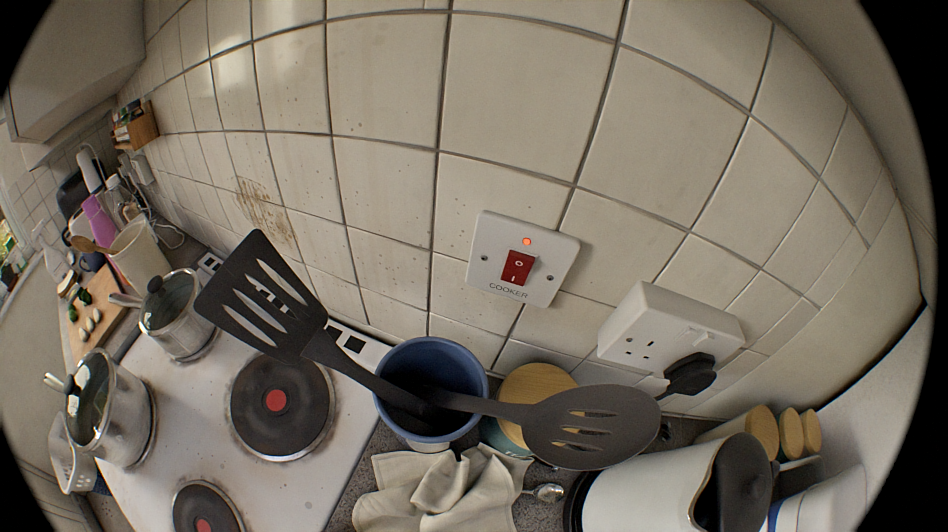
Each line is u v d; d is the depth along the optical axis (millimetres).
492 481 246
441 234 245
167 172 384
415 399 246
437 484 249
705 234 152
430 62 147
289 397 330
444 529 212
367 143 204
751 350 195
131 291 362
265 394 323
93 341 218
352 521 202
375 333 434
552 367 279
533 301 250
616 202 171
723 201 131
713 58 79
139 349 295
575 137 152
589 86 127
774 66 54
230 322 145
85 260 327
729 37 63
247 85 190
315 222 295
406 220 247
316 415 318
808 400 183
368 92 173
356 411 341
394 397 228
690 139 119
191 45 157
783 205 102
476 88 152
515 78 140
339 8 128
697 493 98
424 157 198
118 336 275
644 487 163
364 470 268
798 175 82
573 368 321
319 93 182
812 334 131
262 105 203
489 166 187
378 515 209
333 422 322
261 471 242
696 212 146
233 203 339
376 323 407
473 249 232
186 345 309
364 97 177
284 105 198
